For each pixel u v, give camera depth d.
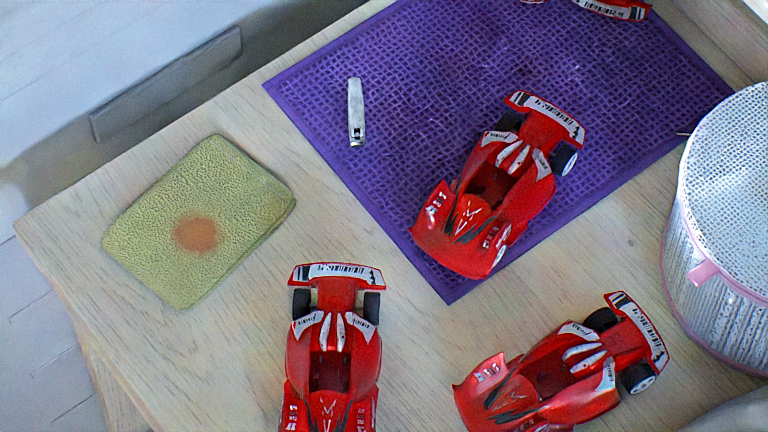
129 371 1.300
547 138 1.360
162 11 1.406
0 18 1.287
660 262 1.329
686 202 1.226
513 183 1.368
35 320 1.627
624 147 1.392
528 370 1.291
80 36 1.354
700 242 1.213
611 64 1.431
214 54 1.486
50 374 1.721
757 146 1.348
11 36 1.302
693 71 1.427
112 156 1.511
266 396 1.289
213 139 1.392
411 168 1.383
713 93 1.417
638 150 1.390
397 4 1.462
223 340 1.312
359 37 1.446
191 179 1.374
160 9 1.402
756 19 1.384
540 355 1.261
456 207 1.329
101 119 1.448
